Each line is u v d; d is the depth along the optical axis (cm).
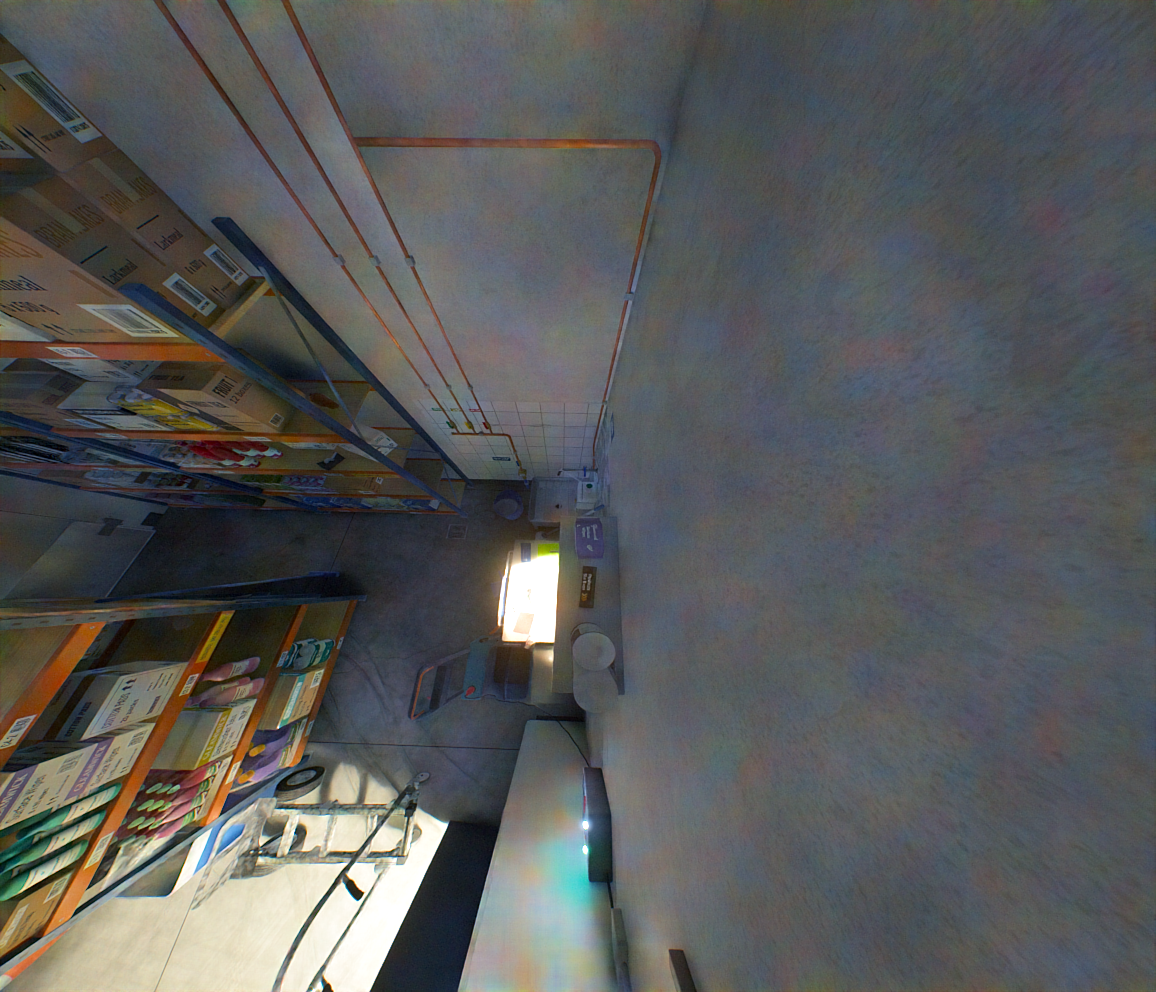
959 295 14.9
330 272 93.9
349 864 129.8
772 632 26.9
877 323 18.8
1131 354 10.2
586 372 135.2
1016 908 12.2
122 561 252.1
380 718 207.3
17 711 89.8
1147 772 9.6
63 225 57.6
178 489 221.0
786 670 25.0
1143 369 10.0
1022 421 12.6
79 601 130.6
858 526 19.5
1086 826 10.7
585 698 64.7
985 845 13.1
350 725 205.5
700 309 45.6
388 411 171.9
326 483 199.3
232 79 57.7
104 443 144.3
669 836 48.1
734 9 39.3
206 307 80.6
